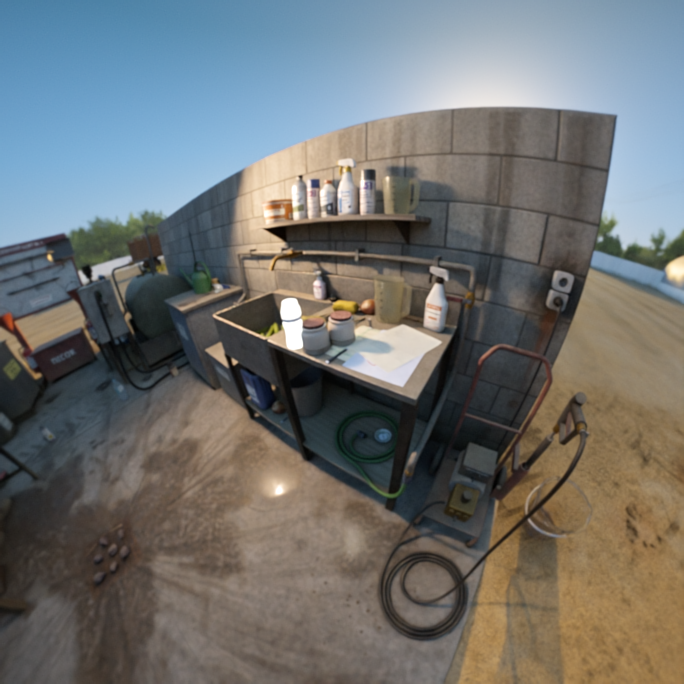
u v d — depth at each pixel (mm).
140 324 1891
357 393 1621
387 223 959
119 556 565
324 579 718
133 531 698
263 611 561
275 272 1531
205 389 1829
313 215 984
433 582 695
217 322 1122
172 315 1729
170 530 773
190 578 605
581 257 593
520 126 495
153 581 536
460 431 1266
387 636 510
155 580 543
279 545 837
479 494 856
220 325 1112
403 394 601
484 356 829
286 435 1460
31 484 636
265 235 1419
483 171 651
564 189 525
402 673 387
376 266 1095
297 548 835
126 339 2263
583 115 364
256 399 1383
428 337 878
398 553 828
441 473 1080
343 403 1493
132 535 677
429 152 712
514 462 802
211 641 412
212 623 471
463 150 645
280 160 1068
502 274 798
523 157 551
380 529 938
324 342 760
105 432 1209
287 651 440
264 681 336
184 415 1526
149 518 789
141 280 2033
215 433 1413
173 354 2358
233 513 944
